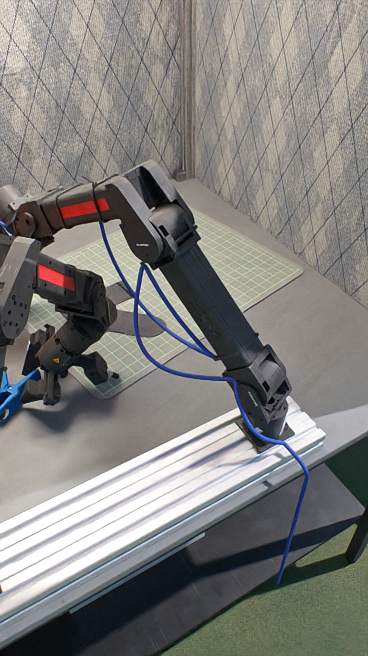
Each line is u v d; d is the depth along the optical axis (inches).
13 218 34.20
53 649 45.34
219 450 32.27
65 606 27.26
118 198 26.56
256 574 49.93
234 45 47.62
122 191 26.24
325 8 37.35
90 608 47.79
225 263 49.39
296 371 39.20
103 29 48.60
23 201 35.00
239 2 45.01
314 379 38.59
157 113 56.48
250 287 46.63
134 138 56.82
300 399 37.18
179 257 27.66
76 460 33.57
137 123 55.96
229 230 53.71
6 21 44.24
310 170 44.64
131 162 58.37
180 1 50.58
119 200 26.60
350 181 41.08
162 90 55.21
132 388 38.06
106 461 33.50
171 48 53.03
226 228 54.00
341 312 44.19
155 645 45.51
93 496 29.94
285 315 43.95
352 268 44.36
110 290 46.31
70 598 27.34
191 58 53.68
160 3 49.87
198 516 30.34
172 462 31.57
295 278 47.68
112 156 56.73
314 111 41.81
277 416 30.93
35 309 44.58
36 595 25.99
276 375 30.00
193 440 33.05
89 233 53.70
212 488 30.26
